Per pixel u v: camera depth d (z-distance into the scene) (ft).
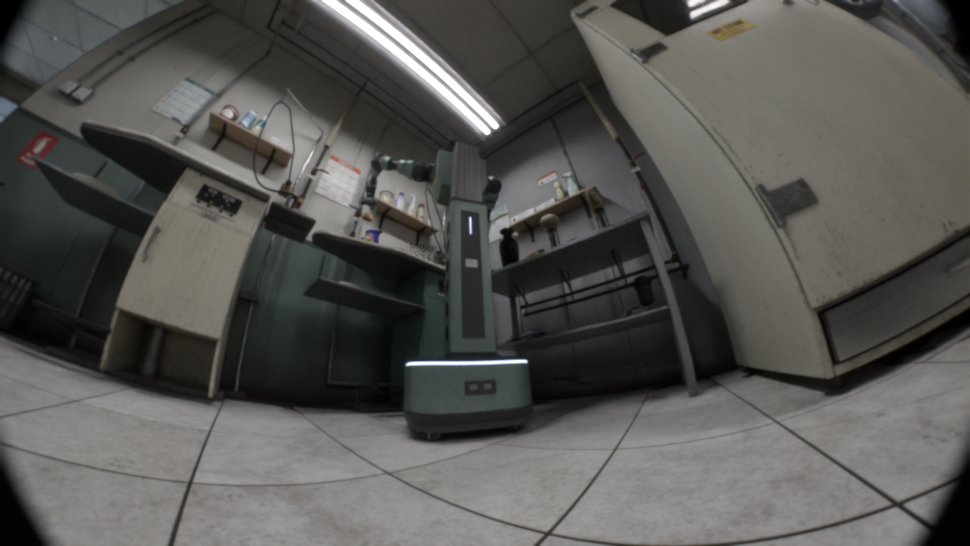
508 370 2.441
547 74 7.013
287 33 4.654
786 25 0.901
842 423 0.337
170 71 2.339
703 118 1.519
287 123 4.902
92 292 1.152
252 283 3.568
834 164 0.710
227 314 2.132
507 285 5.391
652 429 1.507
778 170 1.029
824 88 0.721
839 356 0.567
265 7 3.730
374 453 1.509
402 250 4.709
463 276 2.952
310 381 3.839
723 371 3.052
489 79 7.180
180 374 1.879
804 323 0.852
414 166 4.386
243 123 3.631
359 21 4.103
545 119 8.023
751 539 0.212
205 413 1.319
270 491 0.627
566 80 7.134
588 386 4.624
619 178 5.716
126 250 1.740
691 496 0.529
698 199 2.582
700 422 1.276
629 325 3.609
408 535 0.566
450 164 4.343
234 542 0.267
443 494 0.932
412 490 0.955
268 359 3.378
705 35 1.570
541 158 7.771
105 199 1.045
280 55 4.923
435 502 0.843
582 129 7.012
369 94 6.689
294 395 3.495
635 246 4.082
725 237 2.064
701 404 1.718
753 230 1.378
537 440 1.890
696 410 1.597
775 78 1.046
